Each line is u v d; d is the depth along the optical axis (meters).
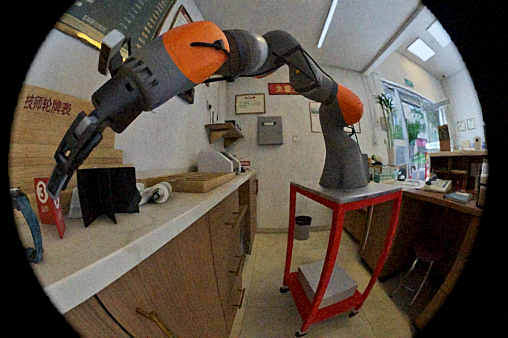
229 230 0.600
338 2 0.589
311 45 1.397
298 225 1.678
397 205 0.402
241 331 0.491
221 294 0.419
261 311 0.667
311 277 0.651
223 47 0.192
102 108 0.103
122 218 0.176
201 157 0.991
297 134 1.893
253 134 1.971
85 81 0.226
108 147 0.372
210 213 0.409
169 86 0.170
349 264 1.001
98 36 0.180
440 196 0.282
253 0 0.779
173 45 0.144
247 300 0.782
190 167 1.066
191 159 1.083
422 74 1.330
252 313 0.651
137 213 0.211
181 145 0.942
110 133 0.376
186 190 0.427
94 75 0.256
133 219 0.182
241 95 1.962
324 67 1.799
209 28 0.171
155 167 0.684
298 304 0.547
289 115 1.901
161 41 0.135
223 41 0.201
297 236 1.691
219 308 0.373
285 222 1.935
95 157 0.278
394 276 0.570
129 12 0.245
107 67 0.116
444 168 0.378
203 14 0.918
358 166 0.525
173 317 0.152
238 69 0.319
